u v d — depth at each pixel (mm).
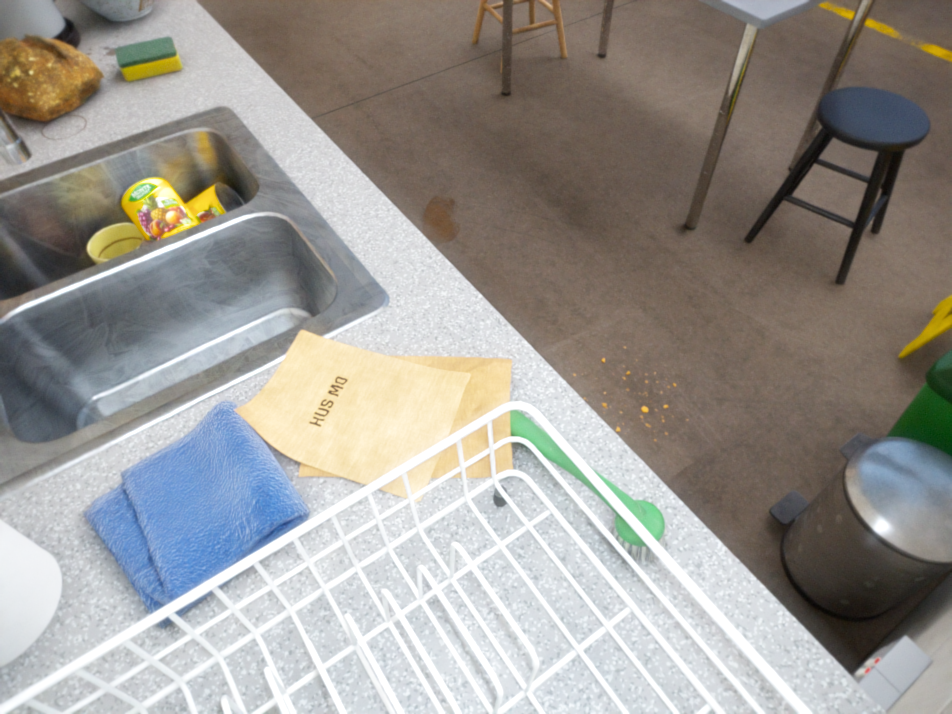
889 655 894
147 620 417
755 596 540
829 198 2271
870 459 1213
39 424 742
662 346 1872
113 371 882
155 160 985
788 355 1842
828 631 1379
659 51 2939
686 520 583
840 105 1830
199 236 836
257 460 586
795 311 1946
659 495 599
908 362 1819
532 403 665
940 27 3029
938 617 1126
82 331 821
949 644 904
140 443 644
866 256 2087
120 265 802
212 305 909
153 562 551
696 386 1782
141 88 1069
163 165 997
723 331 1902
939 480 1170
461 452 517
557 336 1903
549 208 2266
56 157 952
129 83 1080
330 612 539
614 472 614
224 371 696
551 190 2329
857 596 1297
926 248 2104
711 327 1913
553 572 556
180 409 667
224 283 899
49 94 983
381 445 635
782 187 1975
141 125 1001
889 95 1855
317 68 2903
